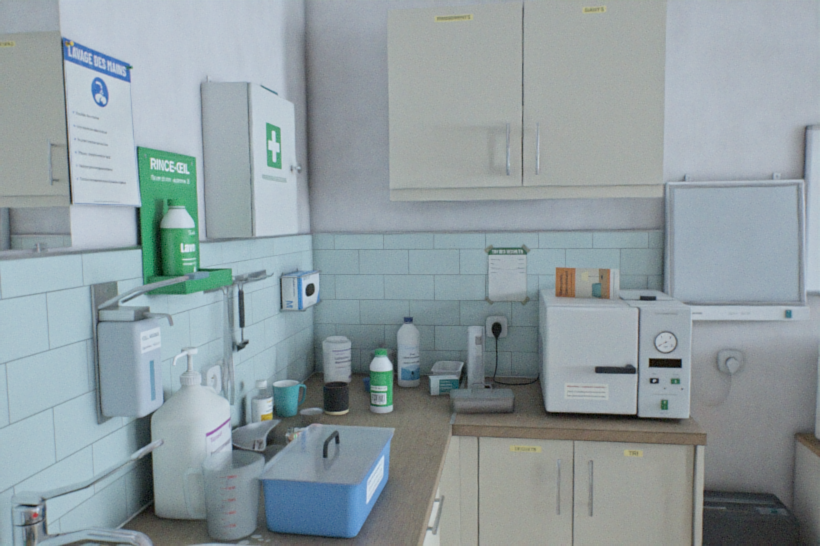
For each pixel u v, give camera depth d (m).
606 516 1.980
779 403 2.428
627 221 2.454
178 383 1.575
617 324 1.970
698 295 2.356
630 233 2.446
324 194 2.624
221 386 1.771
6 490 1.037
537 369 2.543
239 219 1.722
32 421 1.093
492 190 2.223
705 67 2.367
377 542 1.263
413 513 1.385
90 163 1.249
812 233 2.349
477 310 2.559
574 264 2.487
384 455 1.498
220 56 1.825
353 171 2.597
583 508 1.988
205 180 1.727
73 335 1.196
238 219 1.722
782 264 2.317
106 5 1.310
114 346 1.243
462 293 2.562
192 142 1.666
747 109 2.358
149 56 1.466
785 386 2.419
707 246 2.357
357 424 1.992
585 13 2.110
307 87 2.597
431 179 2.232
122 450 1.348
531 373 2.548
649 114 2.107
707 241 2.358
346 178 2.604
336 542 1.265
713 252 2.354
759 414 2.442
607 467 1.967
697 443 1.882
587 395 2.001
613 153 2.134
